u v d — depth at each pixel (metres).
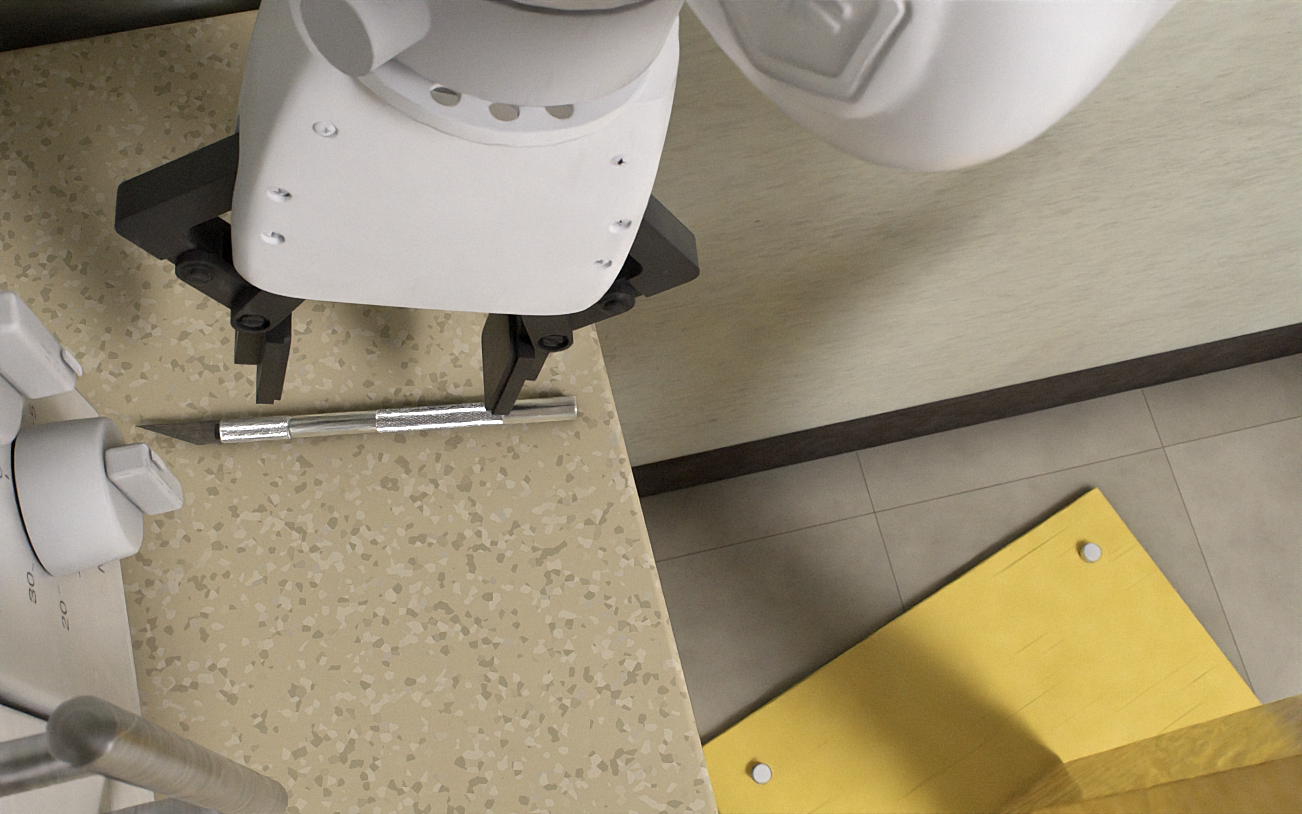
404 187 0.343
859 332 1.143
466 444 0.501
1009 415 1.489
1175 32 0.795
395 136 0.326
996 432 1.490
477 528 0.492
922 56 0.193
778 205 0.882
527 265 0.380
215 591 0.479
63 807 0.353
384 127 0.324
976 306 1.152
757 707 1.384
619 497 0.498
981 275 1.087
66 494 0.369
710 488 1.450
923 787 1.359
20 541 0.365
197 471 0.491
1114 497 1.476
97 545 0.376
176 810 0.379
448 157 0.333
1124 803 1.020
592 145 0.338
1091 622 1.420
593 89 0.304
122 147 0.527
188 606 0.477
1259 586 1.457
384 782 0.463
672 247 0.411
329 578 0.483
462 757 0.467
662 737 0.474
